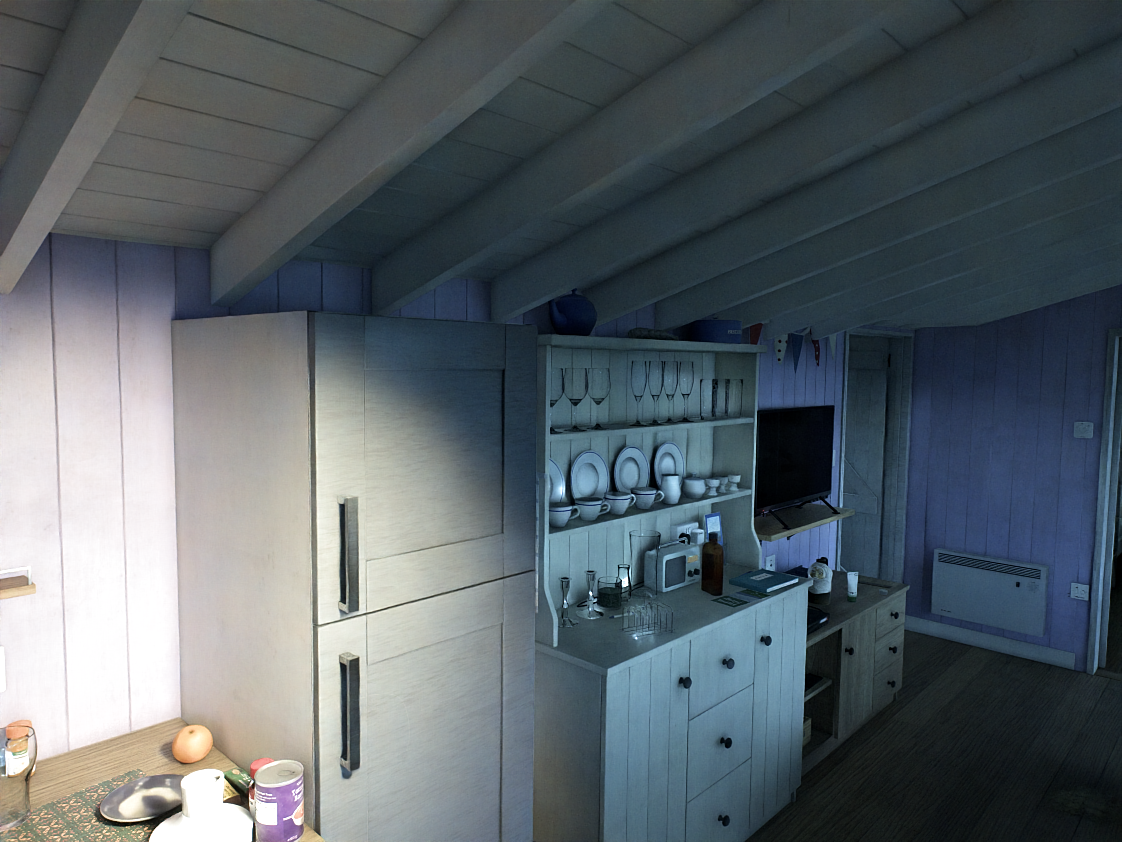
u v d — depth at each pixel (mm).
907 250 2595
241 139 1274
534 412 1571
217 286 1637
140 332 1568
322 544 1239
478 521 1488
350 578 1240
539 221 1559
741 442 3038
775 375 3524
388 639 1343
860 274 2708
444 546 1421
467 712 1497
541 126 1425
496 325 1482
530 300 2132
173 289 1608
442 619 1428
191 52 1044
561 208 1516
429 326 1367
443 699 1451
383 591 1329
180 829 1192
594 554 2619
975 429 4589
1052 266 3340
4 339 1402
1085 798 3009
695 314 2711
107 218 1445
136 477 1579
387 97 1181
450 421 1423
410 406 1356
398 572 1350
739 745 2577
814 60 1152
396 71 1162
